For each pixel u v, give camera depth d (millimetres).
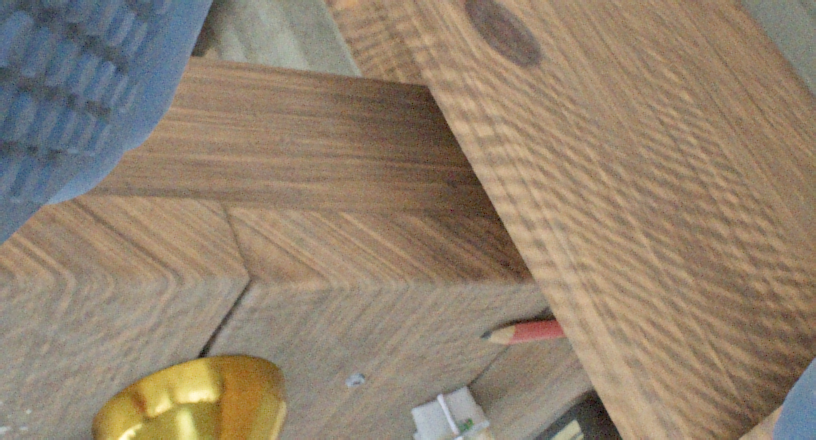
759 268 391
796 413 87
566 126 382
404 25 401
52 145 64
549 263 340
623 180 378
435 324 452
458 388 521
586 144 381
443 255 436
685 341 330
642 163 395
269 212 396
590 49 439
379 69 691
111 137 78
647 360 312
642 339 318
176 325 366
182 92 426
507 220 356
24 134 56
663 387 307
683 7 542
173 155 398
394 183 463
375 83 508
